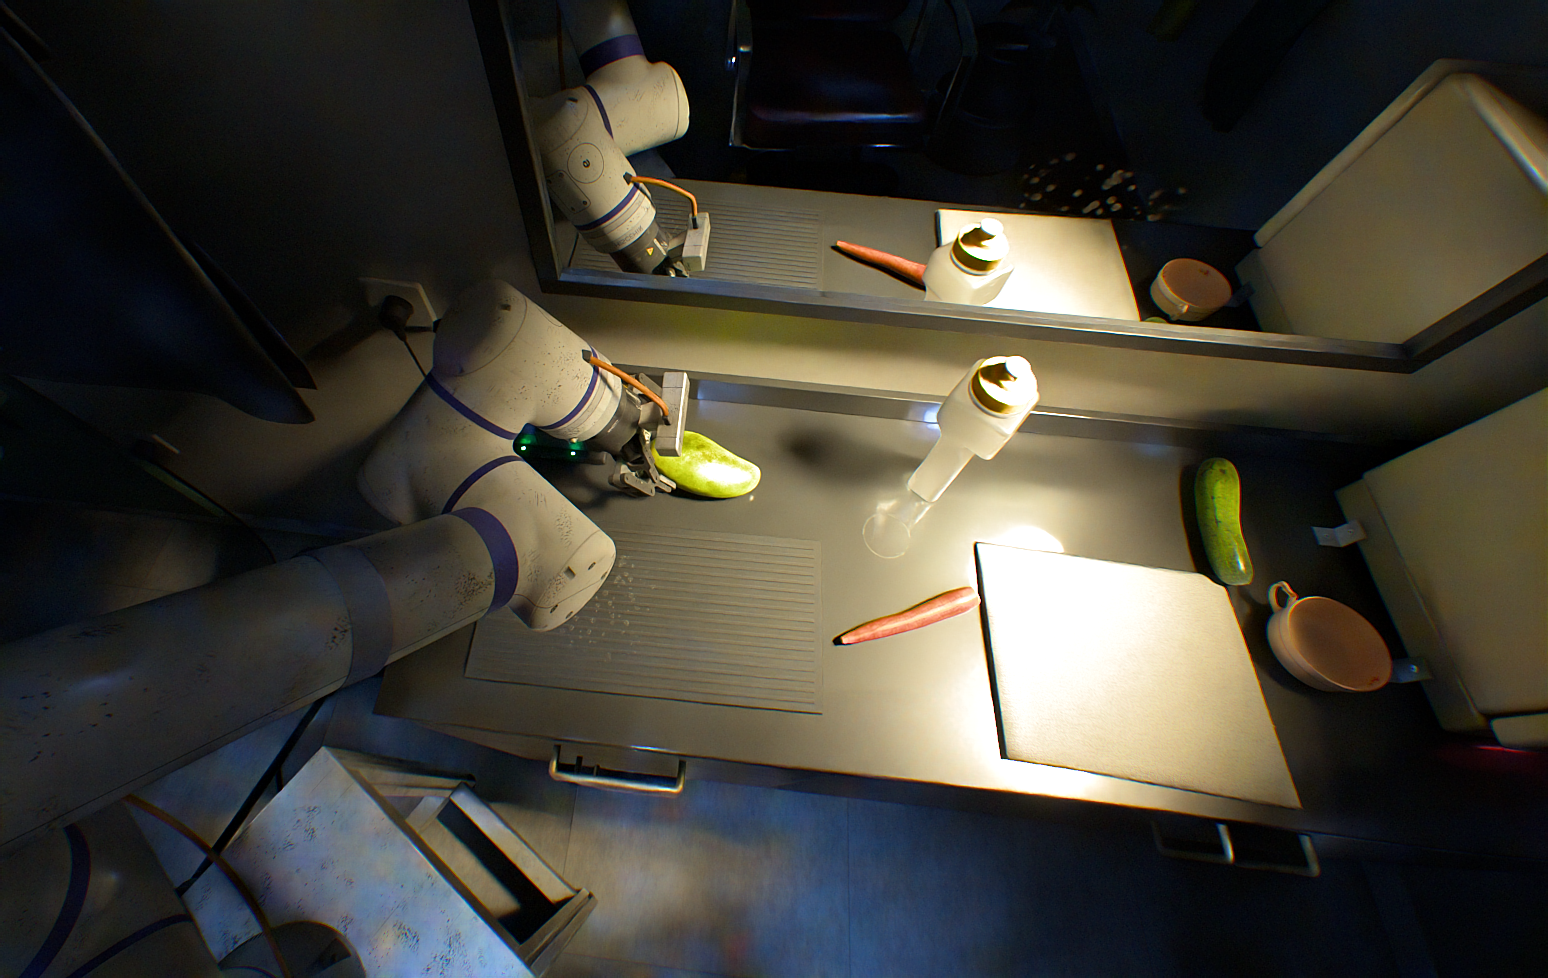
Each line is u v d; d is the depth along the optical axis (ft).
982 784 2.215
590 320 2.728
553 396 2.000
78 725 0.894
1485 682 2.160
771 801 4.677
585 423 2.136
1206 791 2.186
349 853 2.602
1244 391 2.655
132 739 0.942
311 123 2.027
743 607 2.499
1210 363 2.531
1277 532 2.699
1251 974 4.226
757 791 4.708
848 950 4.248
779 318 2.587
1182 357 2.519
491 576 1.577
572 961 4.199
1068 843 4.568
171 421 4.049
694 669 2.377
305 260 2.592
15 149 1.819
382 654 1.319
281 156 2.152
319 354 3.184
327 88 1.915
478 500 1.779
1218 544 2.555
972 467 2.835
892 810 4.657
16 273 2.367
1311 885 4.473
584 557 1.723
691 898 4.377
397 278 2.627
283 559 5.532
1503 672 2.116
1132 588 2.539
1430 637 2.340
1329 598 2.561
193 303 2.300
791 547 2.619
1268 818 2.178
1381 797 2.216
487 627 2.441
